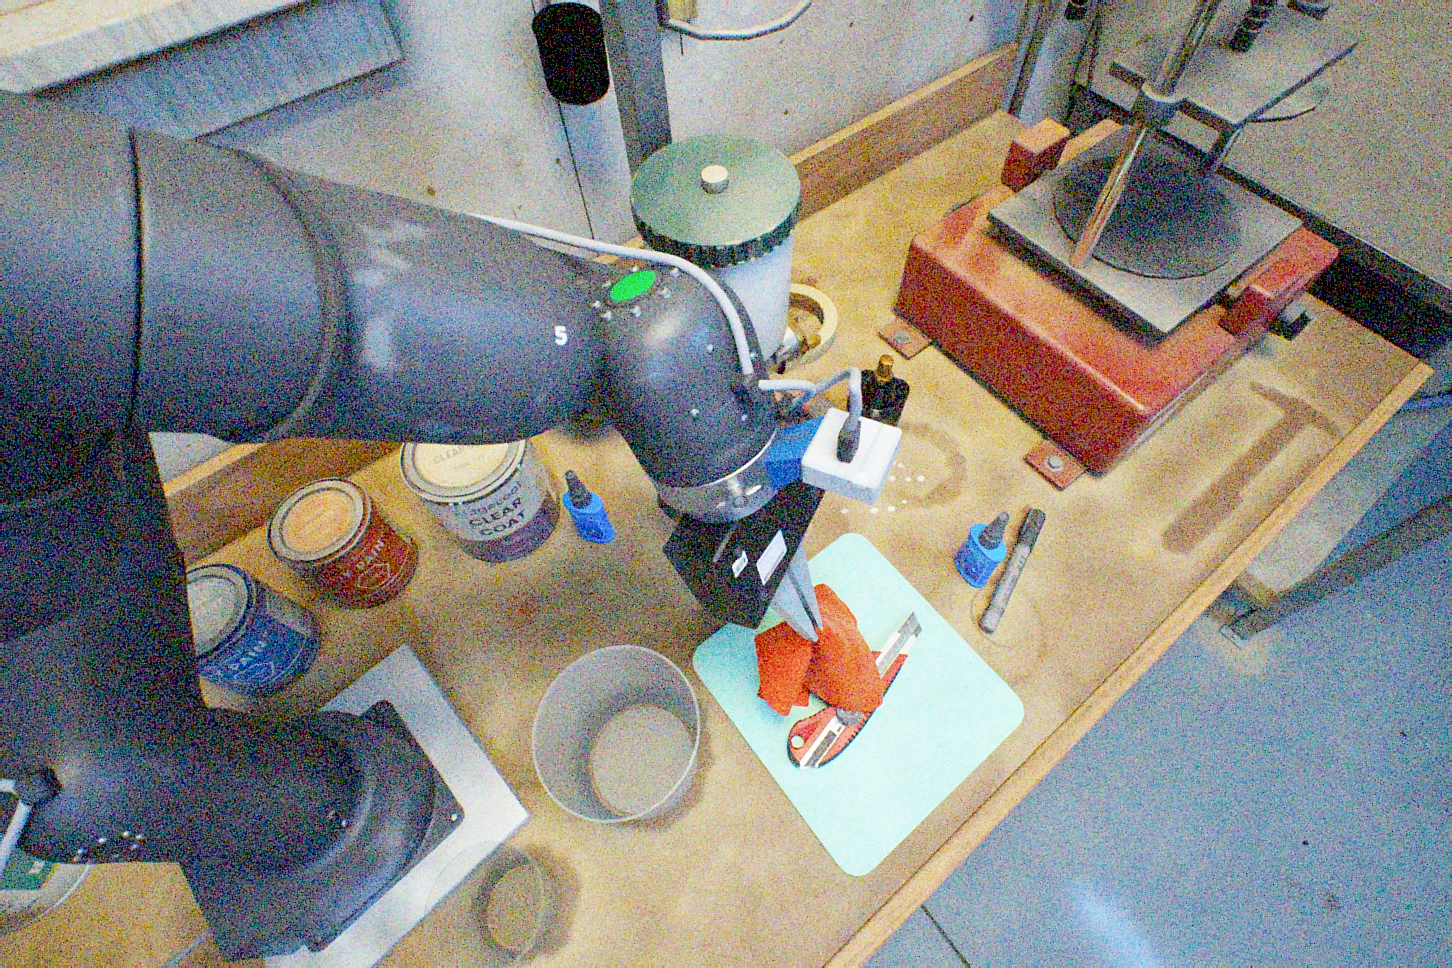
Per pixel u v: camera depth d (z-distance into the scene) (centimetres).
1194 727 144.2
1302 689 147.8
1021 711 58.7
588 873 53.4
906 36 82.8
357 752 49.3
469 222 22.7
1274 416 74.3
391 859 49.7
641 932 51.4
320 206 18.9
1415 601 157.4
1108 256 65.1
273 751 39.9
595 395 30.9
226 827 37.0
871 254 87.8
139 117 43.0
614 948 50.9
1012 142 72.7
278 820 40.4
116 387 16.4
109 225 15.3
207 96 44.4
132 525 35.3
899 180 95.1
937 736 57.8
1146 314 61.9
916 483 70.7
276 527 58.0
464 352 21.1
